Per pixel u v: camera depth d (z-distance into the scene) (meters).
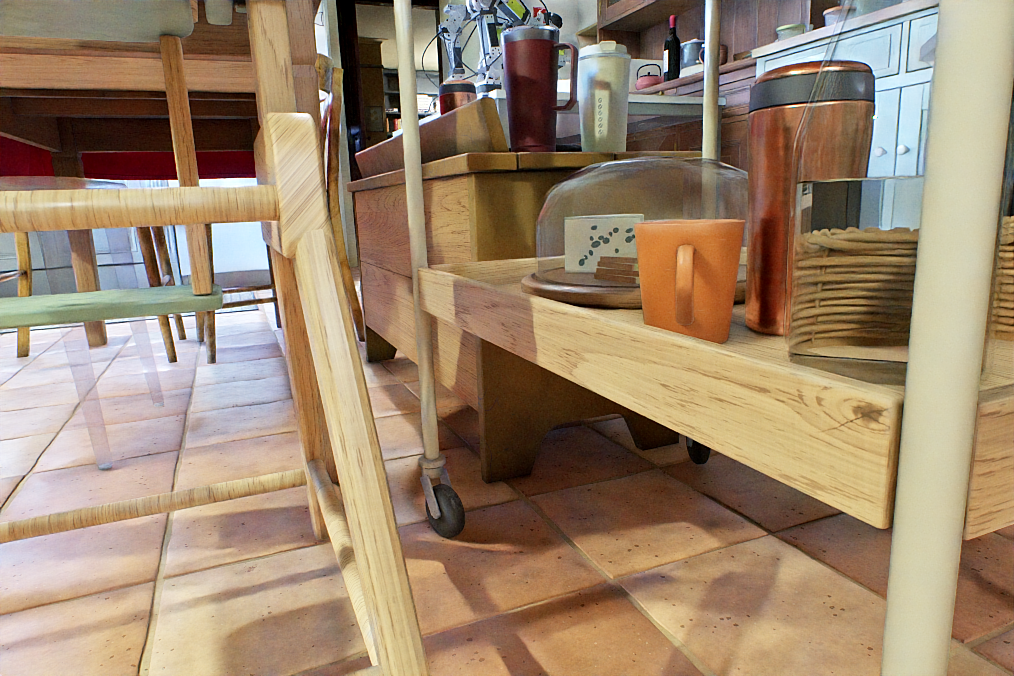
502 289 0.520
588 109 1.058
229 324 2.397
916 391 0.202
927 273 0.195
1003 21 0.174
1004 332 0.405
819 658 0.566
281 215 0.346
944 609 0.210
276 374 1.628
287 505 0.900
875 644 0.580
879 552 0.728
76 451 1.144
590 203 0.927
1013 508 0.221
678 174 0.976
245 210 0.342
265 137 0.381
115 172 2.126
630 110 2.388
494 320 0.534
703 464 0.982
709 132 0.864
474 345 0.928
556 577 0.701
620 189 0.942
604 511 0.846
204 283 0.588
